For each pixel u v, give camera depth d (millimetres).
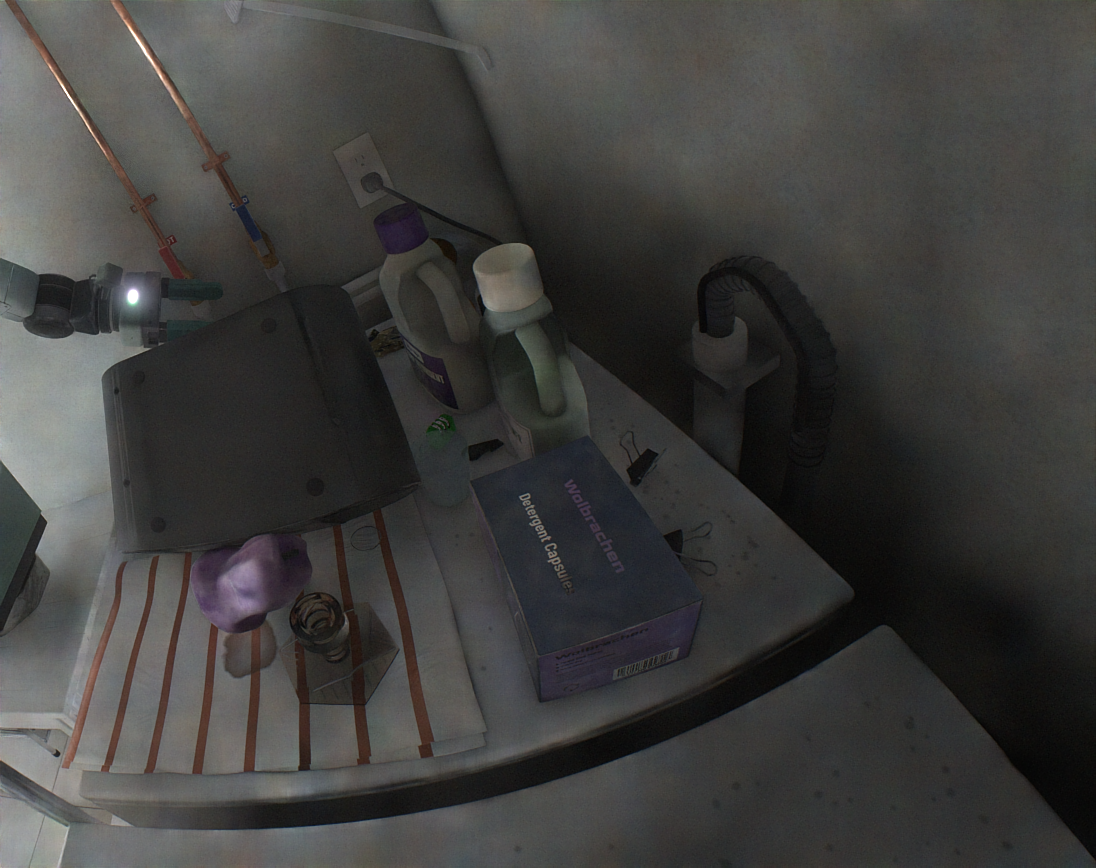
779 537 161
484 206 707
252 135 773
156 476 499
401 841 190
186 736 352
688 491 243
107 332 631
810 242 178
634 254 421
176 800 302
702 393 294
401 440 398
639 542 204
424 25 640
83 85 811
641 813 114
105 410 606
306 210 793
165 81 741
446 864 161
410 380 619
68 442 1090
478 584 326
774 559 155
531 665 222
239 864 228
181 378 536
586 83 387
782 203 196
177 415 517
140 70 780
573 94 418
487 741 215
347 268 808
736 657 137
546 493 285
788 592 134
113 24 762
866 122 110
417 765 231
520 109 544
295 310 484
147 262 895
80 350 995
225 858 236
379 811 255
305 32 694
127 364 594
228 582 399
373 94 700
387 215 521
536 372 333
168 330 592
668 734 165
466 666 271
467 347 470
